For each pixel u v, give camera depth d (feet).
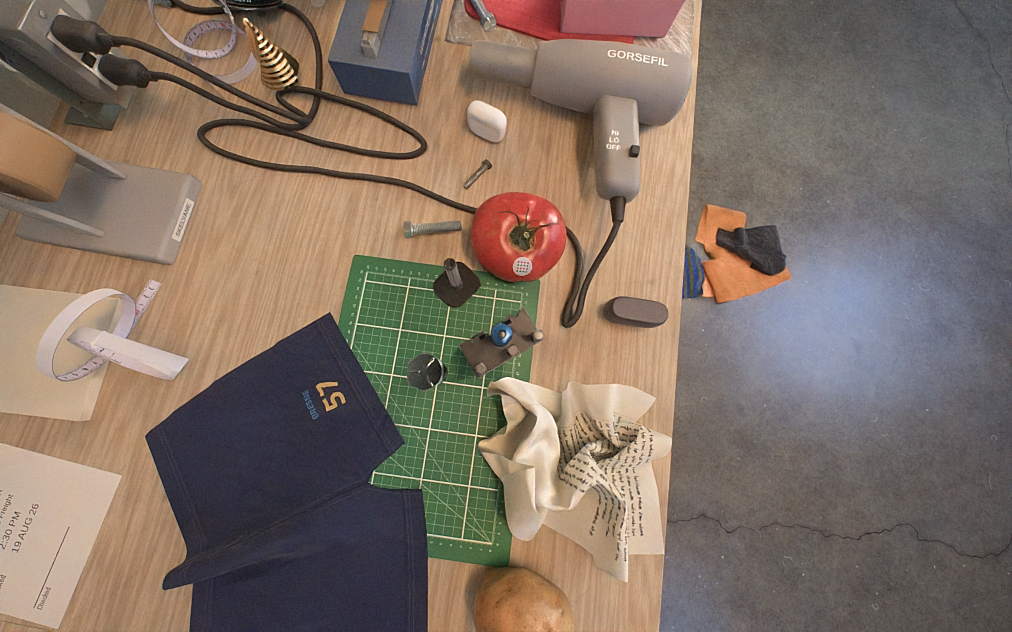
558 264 1.436
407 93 1.484
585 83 1.369
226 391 1.314
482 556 1.220
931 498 4.077
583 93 1.395
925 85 5.163
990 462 4.163
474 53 1.401
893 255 4.646
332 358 1.334
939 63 5.241
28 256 1.410
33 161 1.034
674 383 1.351
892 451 4.170
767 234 4.575
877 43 5.294
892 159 4.920
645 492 1.250
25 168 1.020
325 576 1.202
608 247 1.327
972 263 4.640
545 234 1.275
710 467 4.106
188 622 1.177
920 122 5.041
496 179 1.505
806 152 4.921
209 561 1.112
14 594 1.183
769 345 4.391
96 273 1.401
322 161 1.509
